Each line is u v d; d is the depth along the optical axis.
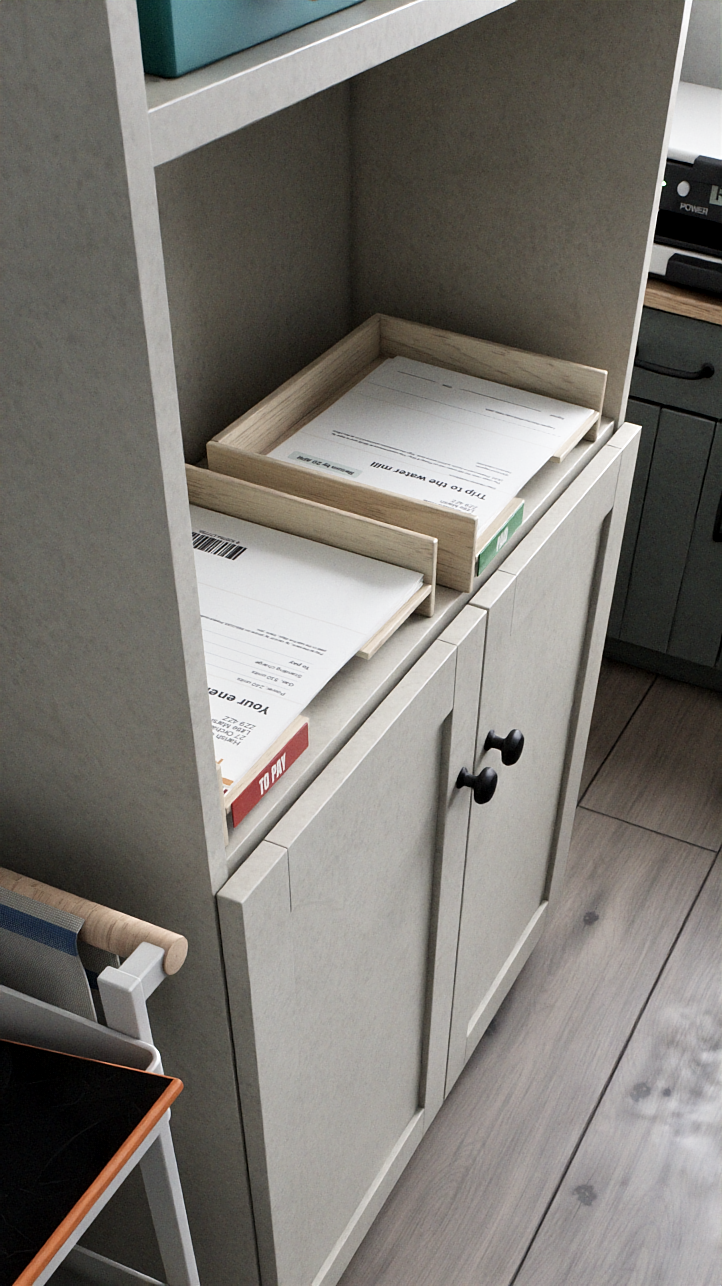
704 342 1.856
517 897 1.570
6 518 0.649
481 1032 1.623
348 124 1.174
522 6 1.060
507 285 1.222
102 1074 0.688
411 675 0.972
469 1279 1.491
